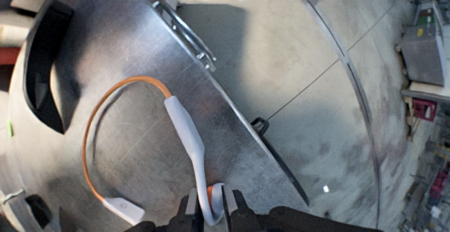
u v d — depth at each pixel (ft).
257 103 3.353
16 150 0.384
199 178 0.291
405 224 6.108
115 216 0.462
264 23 2.980
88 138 0.392
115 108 0.378
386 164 4.047
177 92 0.378
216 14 2.908
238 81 3.242
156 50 0.353
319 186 3.926
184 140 0.330
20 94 0.319
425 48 1.415
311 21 2.962
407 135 3.823
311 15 2.924
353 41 3.055
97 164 0.412
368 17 2.841
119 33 0.333
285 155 3.640
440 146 2.716
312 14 2.917
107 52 0.342
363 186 4.139
